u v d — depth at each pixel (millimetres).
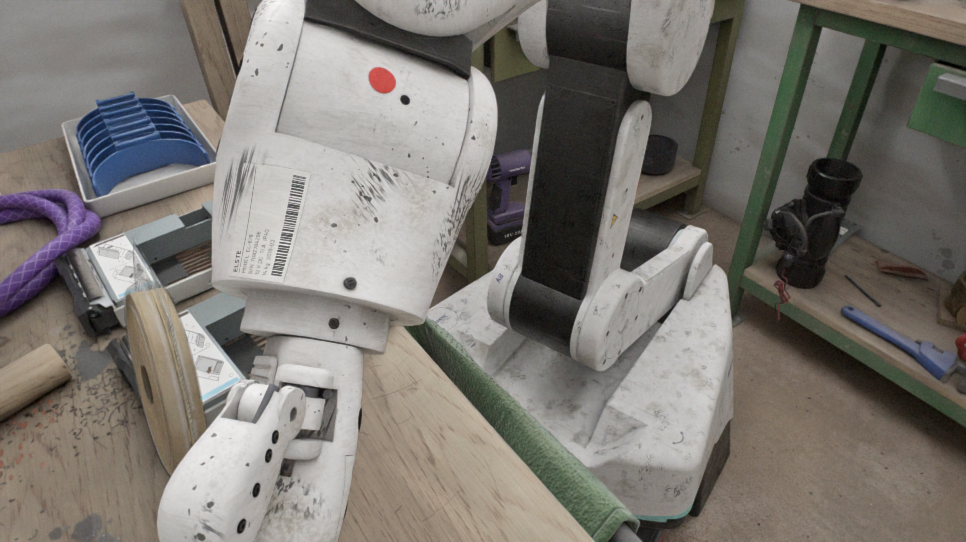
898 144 1509
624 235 883
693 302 1137
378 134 219
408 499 367
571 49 735
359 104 215
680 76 738
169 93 1348
